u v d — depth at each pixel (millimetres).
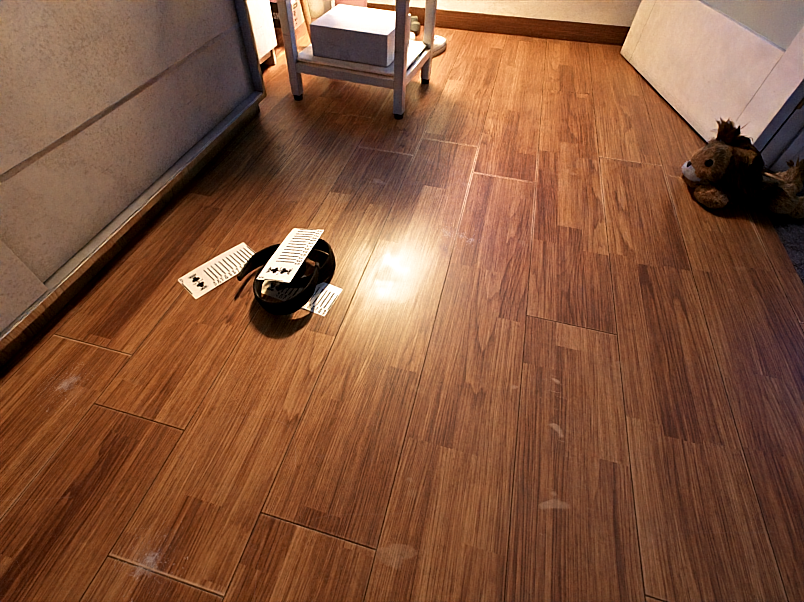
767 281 1002
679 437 751
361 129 1450
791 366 850
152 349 860
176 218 1132
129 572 612
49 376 818
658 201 1202
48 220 846
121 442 735
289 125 1465
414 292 967
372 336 887
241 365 838
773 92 1170
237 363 841
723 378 830
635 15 1793
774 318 930
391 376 826
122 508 666
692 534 652
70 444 732
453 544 638
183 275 995
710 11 1393
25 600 592
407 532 648
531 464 717
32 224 817
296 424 760
